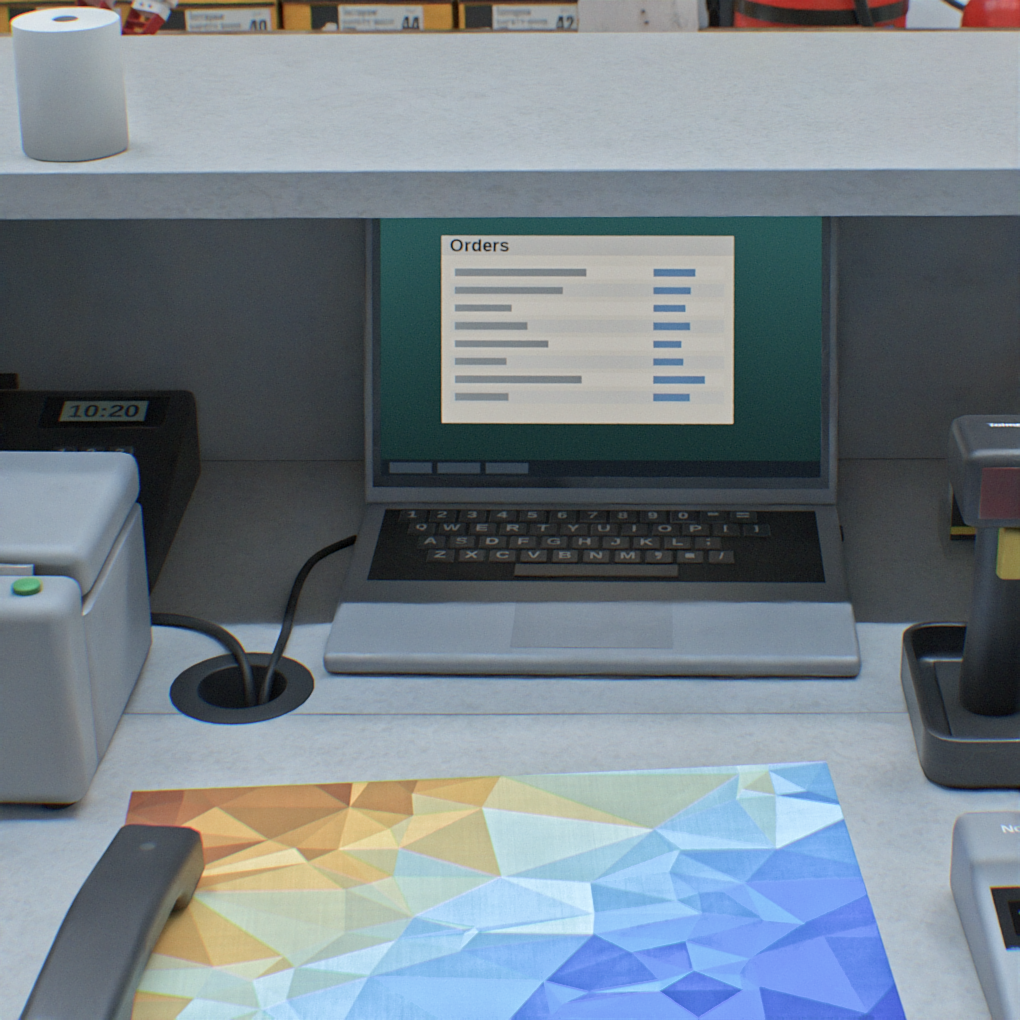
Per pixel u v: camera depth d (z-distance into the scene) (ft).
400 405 5.297
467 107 4.883
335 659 4.637
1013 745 4.196
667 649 4.648
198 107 4.899
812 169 4.450
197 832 3.935
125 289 5.514
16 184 4.470
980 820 3.831
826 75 5.119
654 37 5.465
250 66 5.230
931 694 4.508
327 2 13.572
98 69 4.483
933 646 4.632
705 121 4.768
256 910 3.883
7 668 4.058
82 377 5.594
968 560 5.130
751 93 4.976
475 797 4.214
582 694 4.584
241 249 5.477
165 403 5.419
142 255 5.484
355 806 4.187
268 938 3.809
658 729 4.455
